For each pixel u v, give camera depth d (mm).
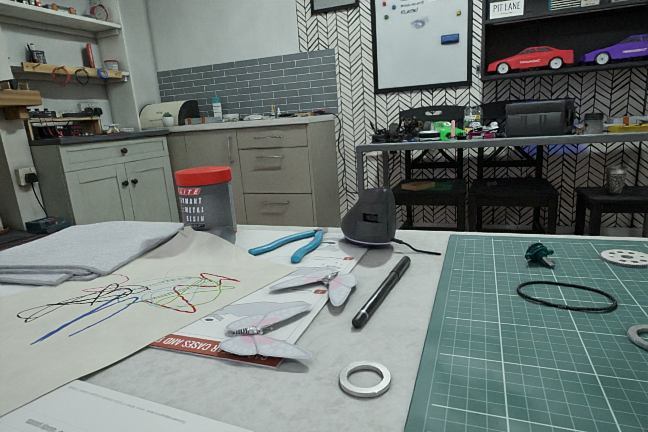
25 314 370
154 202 2724
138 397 250
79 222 2206
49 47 2490
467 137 1924
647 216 2247
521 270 389
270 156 2556
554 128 1821
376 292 352
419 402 224
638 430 195
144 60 3193
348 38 2720
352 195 2982
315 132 2560
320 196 2659
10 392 258
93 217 2295
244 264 460
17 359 299
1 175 2103
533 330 286
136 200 2571
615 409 209
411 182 2390
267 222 2733
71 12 2395
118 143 2436
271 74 2970
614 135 1702
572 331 282
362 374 257
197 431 215
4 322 358
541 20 2210
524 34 2361
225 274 435
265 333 310
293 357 268
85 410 237
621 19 2190
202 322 334
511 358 257
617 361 247
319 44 2798
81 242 552
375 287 382
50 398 250
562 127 1806
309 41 2817
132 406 238
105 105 2868
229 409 234
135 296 394
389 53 2640
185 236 532
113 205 2419
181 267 466
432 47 2543
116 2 2667
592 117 1775
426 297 355
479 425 205
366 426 214
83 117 2514
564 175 2471
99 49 2807
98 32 2750
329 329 313
